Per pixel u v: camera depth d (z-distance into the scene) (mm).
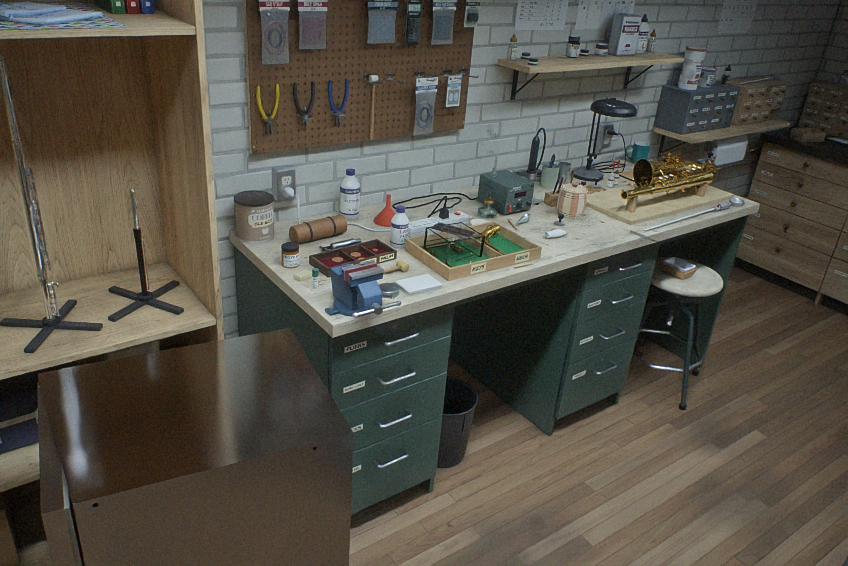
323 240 2344
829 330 3847
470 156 2888
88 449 1393
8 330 1838
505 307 2911
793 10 3856
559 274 2467
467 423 2581
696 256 3284
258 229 2267
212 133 2204
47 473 1348
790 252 4139
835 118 4116
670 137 3666
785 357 3556
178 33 1593
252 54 2139
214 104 2167
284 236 2351
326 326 1897
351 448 1513
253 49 2133
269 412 1536
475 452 2743
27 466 1860
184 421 1489
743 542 2427
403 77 2495
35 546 2070
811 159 3928
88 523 1298
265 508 1478
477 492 2550
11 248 1969
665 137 3640
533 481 2622
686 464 2770
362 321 1920
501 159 3001
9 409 1850
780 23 3834
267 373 1665
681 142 3744
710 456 2825
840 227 3880
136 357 1685
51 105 1881
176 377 1625
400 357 2115
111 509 1307
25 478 1822
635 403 3110
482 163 2946
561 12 2852
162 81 1895
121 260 2171
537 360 2819
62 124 1916
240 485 1420
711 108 3476
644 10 3146
